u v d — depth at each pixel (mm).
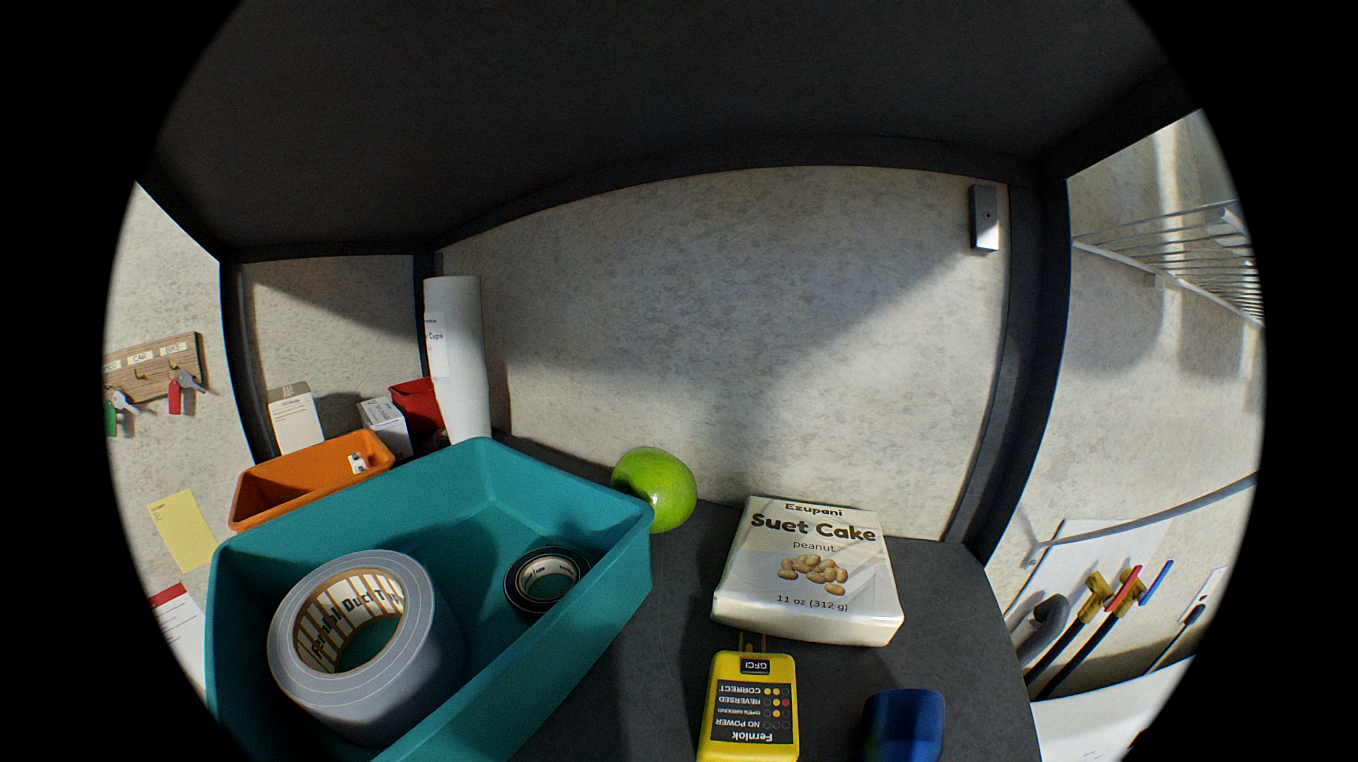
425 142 157
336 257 321
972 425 192
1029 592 164
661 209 269
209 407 131
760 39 100
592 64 119
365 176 169
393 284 436
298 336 279
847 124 167
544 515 235
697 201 254
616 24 91
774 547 192
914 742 52
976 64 69
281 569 81
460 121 146
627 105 166
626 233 290
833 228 213
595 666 131
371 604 110
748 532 209
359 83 70
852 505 249
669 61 122
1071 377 141
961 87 90
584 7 77
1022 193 131
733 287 258
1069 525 143
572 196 297
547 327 362
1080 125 59
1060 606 121
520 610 142
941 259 181
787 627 143
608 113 174
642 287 295
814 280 229
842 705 99
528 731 79
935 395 203
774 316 249
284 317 252
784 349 251
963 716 66
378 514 164
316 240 266
